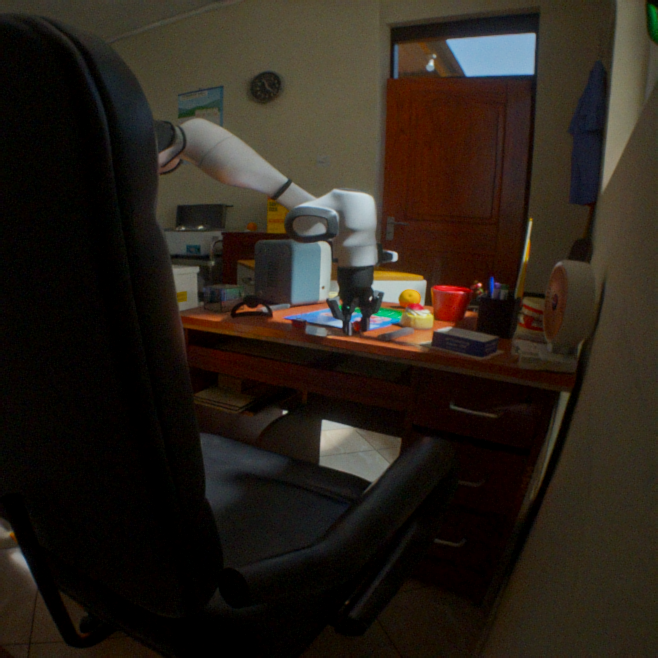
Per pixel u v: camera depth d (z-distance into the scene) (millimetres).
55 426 350
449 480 724
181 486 324
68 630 561
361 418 1700
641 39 1262
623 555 180
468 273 2765
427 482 567
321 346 1085
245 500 773
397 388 1057
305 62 2660
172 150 938
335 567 409
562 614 256
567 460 670
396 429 1639
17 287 291
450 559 1107
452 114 2430
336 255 975
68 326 277
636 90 1339
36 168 229
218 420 1562
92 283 246
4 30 196
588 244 1714
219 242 3326
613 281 597
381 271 2113
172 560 354
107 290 244
